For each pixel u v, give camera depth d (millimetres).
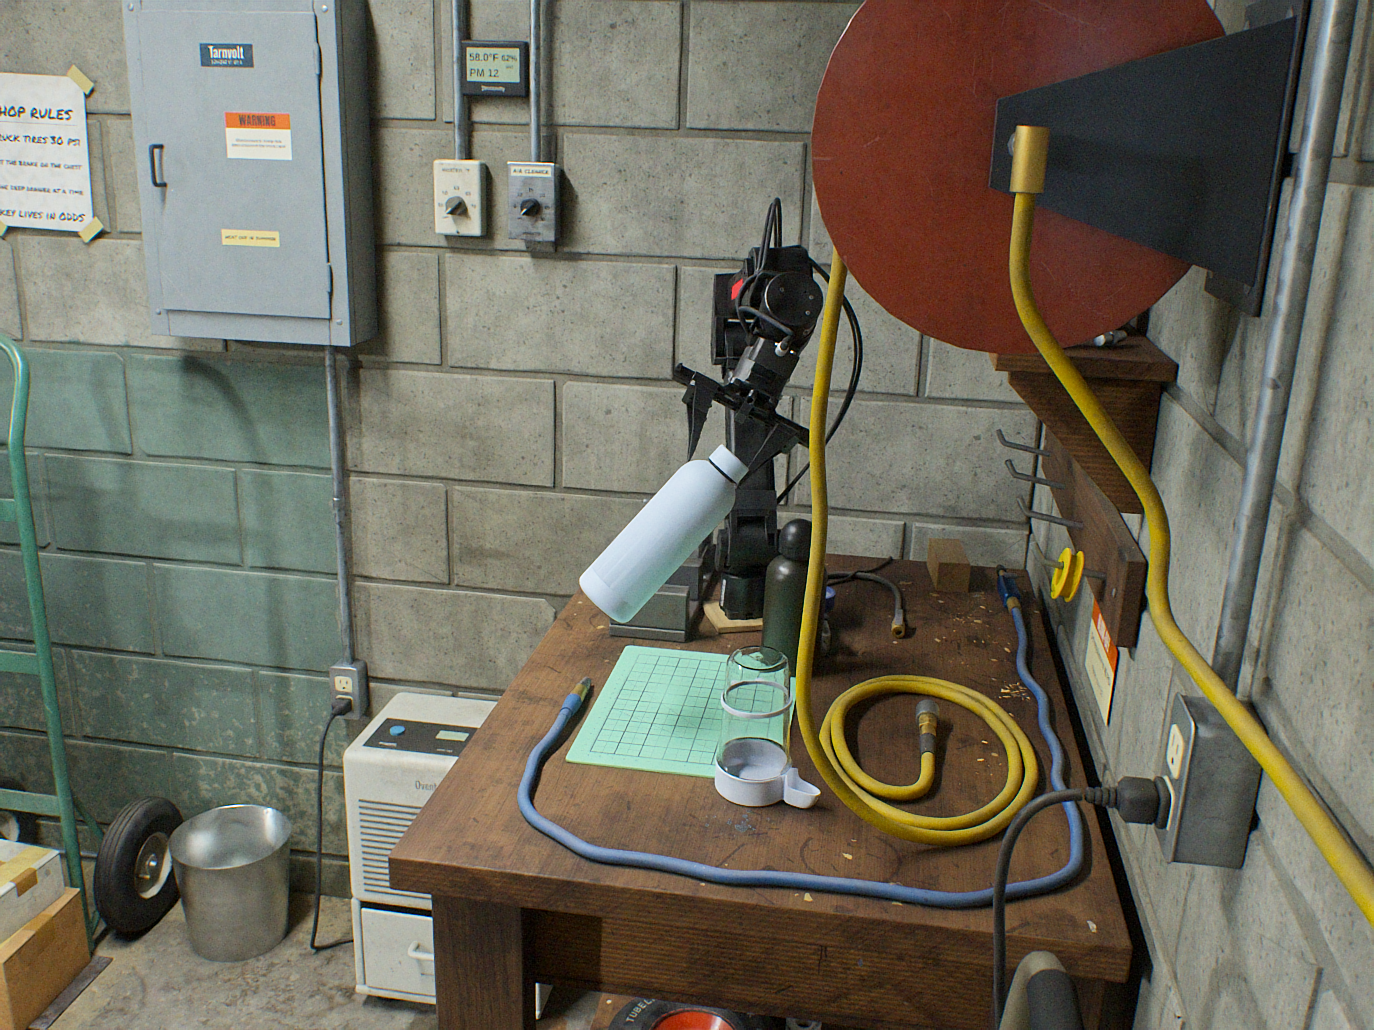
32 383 2288
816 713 1392
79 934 2250
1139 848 1113
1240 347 913
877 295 921
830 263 1988
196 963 2310
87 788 2548
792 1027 1864
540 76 1949
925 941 1032
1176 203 859
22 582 2423
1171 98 840
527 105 1992
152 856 2391
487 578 2254
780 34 1897
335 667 2306
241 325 2058
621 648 1547
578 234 2040
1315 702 706
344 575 2264
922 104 876
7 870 2135
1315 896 680
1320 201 700
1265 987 746
